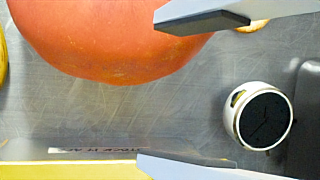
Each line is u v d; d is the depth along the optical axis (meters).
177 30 0.143
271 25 0.628
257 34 0.627
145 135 0.622
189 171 0.120
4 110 0.588
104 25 0.393
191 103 0.626
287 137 0.656
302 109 0.605
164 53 0.425
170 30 0.144
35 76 0.588
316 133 0.571
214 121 0.635
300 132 0.607
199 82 0.624
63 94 0.597
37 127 0.598
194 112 0.629
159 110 0.620
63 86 0.596
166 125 0.625
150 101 0.617
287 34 0.634
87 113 0.606
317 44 0.643
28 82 0.588
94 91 0.603
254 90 0.576
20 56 0.582
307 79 0.598
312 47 0.642
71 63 0.418
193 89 0.624
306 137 0.593
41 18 0.401
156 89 0.616
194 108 0.628
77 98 0.601
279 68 0.639
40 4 0.399
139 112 0.616
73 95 0.599
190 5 0.130
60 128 0.603
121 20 0.395
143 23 0.401
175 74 0.617
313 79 0.586
